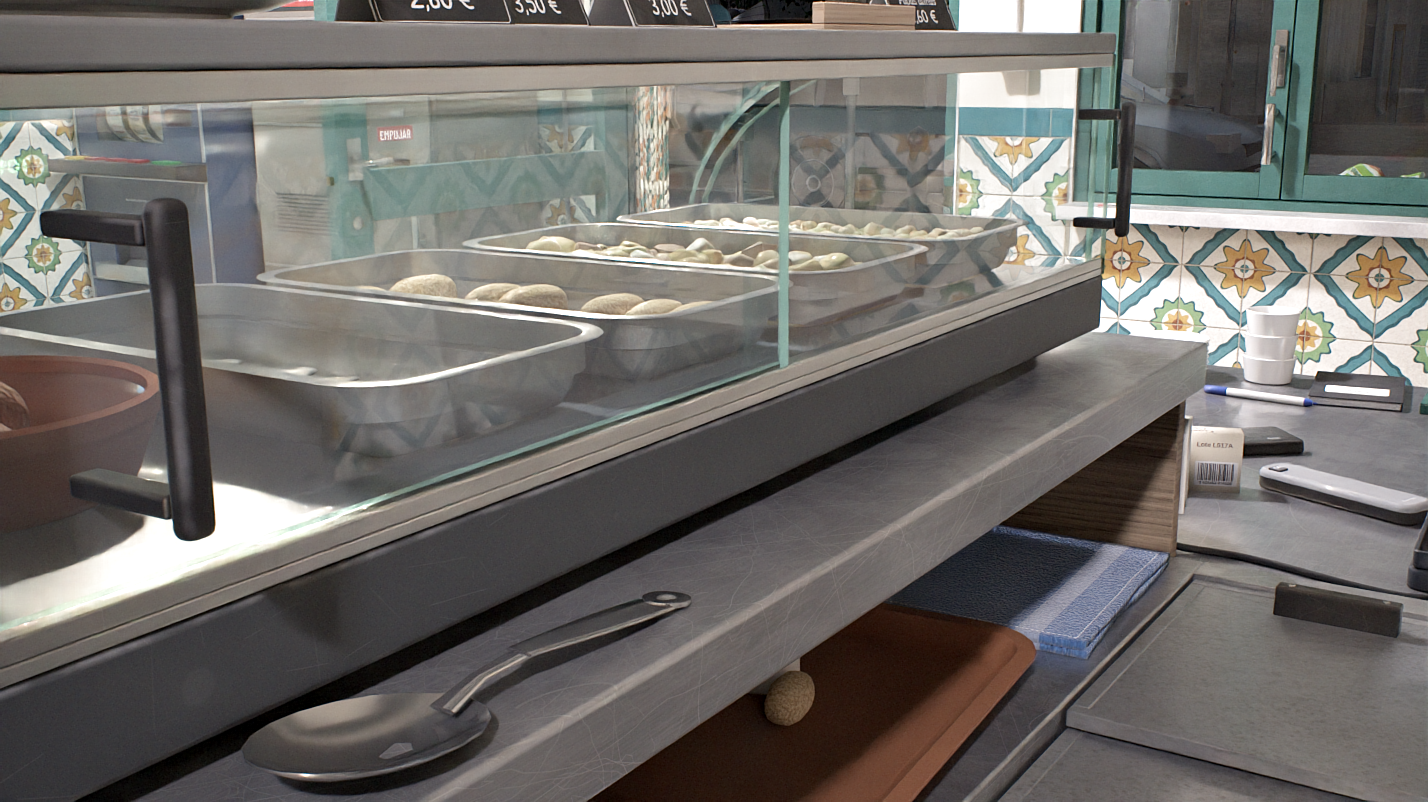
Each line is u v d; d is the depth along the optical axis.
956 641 1.088
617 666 0.597
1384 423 1.823
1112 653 1.089
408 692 0.558
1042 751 0.980
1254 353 2.035
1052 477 0.963
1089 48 1.137
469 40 0.572
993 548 1.286
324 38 0.513
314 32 0.509
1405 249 3.179
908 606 1.148
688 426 0.733
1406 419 1.842
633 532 0.704
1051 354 1.198
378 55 0.534
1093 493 1.327
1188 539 1.400
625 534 0.699
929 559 0.813
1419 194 3.171
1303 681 1.051
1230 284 3.390
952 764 0.921
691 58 0.698
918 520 0.795
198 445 0.445
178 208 0.430
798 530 0.764
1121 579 1.204
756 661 0.665
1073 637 1.086
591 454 0.669
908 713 0.985
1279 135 3.299
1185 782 0.936
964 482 0.848
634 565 0.714
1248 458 1.673
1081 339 1.258
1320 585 1.222
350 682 0.584
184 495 0.445
